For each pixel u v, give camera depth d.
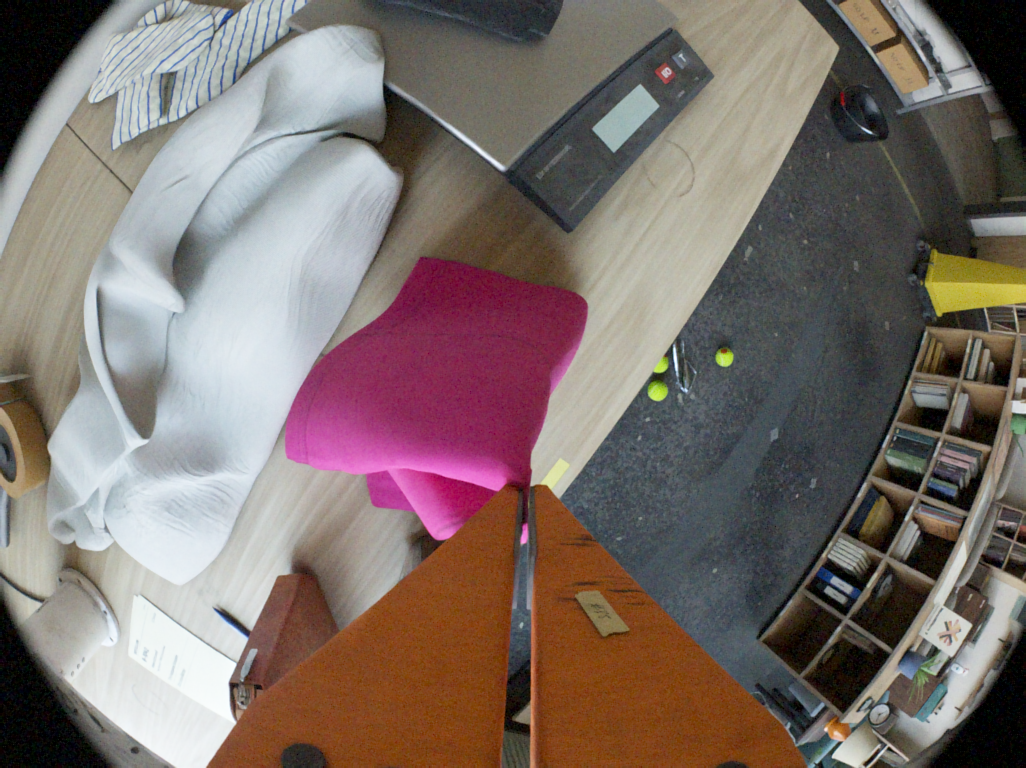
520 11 0.262
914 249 1.733
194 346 0.278
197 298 0.270
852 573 1.585
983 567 2.124
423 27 0.272
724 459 1.526
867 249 1.606
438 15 0.272
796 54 0.402
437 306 0.333
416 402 0.159
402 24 0.267
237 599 0.347
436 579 0.064
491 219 0.355
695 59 0.344
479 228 0.354
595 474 1.409
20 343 0.240
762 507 1.620
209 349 0.280
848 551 1.628
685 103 0.354
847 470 1.752
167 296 0.243
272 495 0.345
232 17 0.249
